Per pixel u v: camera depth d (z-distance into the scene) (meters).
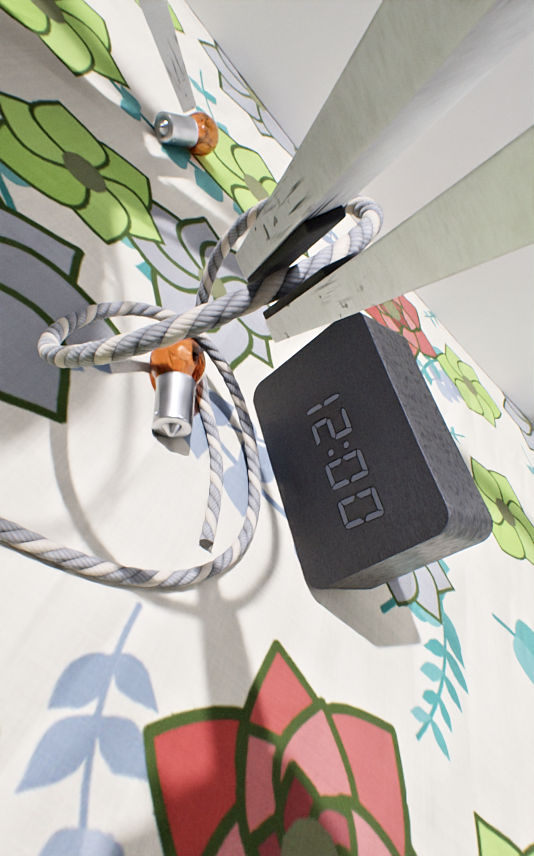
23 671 0.149
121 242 0.275
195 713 0.176
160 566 0.193
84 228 0.260
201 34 0.513
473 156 0.531
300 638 0.223
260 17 0.514
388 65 0.065
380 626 0.263
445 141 0.529
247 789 0.177
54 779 0.143
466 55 0.061
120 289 0.256
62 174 0.270
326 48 0.514
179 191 0.344
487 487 0.457
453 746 0.257
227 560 0.208
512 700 0.311
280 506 0.256
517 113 0.509
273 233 0.106
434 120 0.078
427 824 0.222
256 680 0.198
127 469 0.205
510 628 0.354
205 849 0.160
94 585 0.173
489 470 0.481
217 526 0.222
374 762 0.218
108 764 0.153
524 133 0.055
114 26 0.392
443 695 0.270
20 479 0.174
